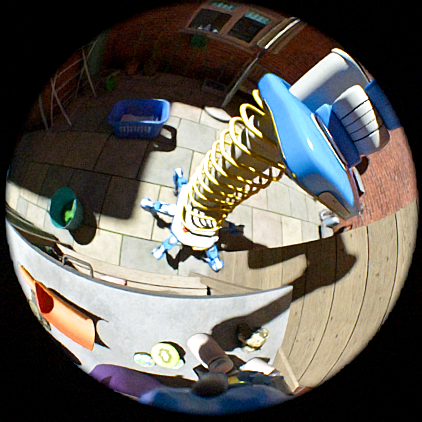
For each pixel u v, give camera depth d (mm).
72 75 466
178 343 198
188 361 183
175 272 1044
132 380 71
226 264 924
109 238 909
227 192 715
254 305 287
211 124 1659
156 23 535
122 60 1182
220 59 1512
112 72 1220
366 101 67
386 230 151
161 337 191
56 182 752
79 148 927
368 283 164
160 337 190
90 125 1019
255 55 1323
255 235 1431
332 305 254
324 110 176
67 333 65
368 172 1392
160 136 1328
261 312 288
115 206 993
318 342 212
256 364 196
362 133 113
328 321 234
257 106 2399
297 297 398
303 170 170
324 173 153
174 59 1479
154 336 187
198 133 1529
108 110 1150
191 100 1687
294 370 192
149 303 211
